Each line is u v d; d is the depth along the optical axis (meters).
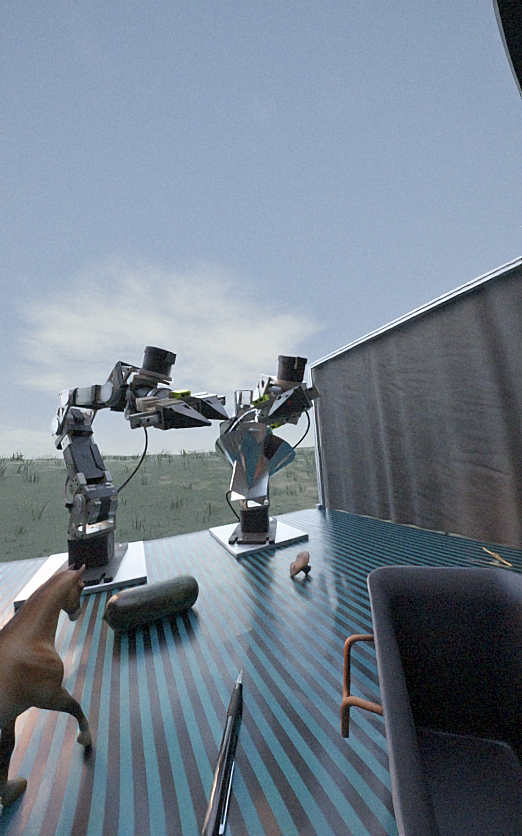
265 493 0.250
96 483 0.551
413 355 0.691
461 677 0.160
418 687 0.171
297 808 0.124
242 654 0.269
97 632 0.305
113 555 0.530
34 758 0.146
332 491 0.965
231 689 0.222
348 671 0.138
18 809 0.121
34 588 0.391
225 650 0.277
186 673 0.243
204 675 0.240
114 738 0.168
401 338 0.721
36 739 0.160
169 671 0.245
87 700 0.202
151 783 0.138
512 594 0.159
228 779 0.142
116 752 0.157
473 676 0.158
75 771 0.141
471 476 0.547
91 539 0.473
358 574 0.440
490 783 0.121
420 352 0.671
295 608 0.354
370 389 0.825
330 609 0.345
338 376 0.949
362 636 0.144
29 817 0.118
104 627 0.317
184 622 0.331
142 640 0.294
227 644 0.287
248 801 0.129
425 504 0.647
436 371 0.629
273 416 0.314
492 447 0.516
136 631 0.311
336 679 0.226
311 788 0.134
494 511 0.506
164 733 0.176
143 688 0.222
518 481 0.467
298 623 0.320
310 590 0.401
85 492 0.482
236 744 0.168
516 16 0.404
